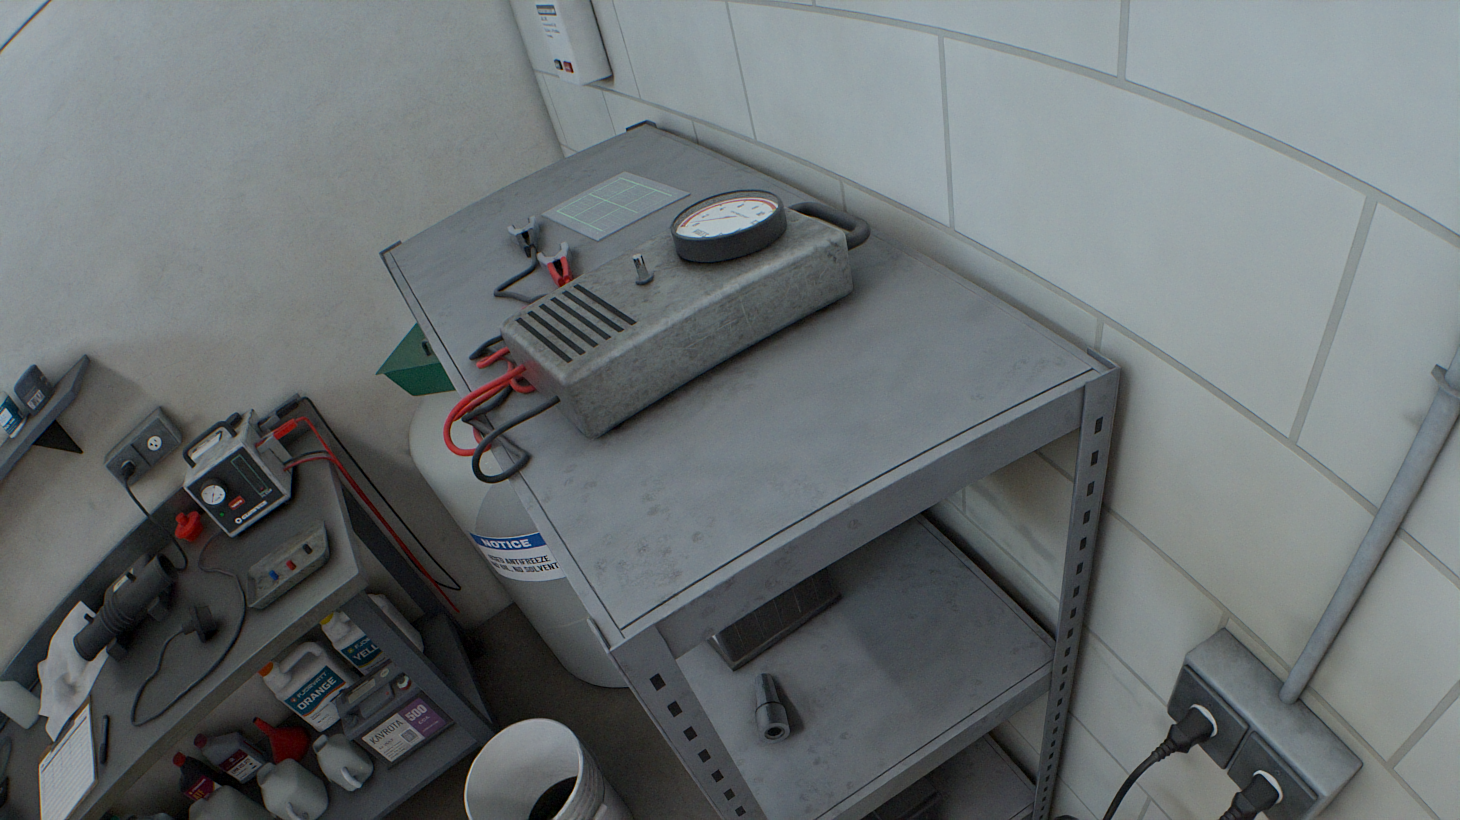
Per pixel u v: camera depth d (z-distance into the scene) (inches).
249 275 46.13
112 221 32.18
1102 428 25.27
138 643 51.74
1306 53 11.66
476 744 75.90
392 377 52.21
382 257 33.88
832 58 23.57
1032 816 54.09
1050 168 20.37
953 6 17.74
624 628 20.61
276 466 53.60
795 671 39.38
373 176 47.11
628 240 30.09
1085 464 26.38
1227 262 17.96
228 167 37.16
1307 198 14.65
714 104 32.29
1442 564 18.37
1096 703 41.40
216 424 47.19
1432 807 23.90
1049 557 36.38
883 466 22.13
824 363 24.46
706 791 27.88
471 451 24.14
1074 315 24.36
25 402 34.58
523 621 92.67
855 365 24.28
